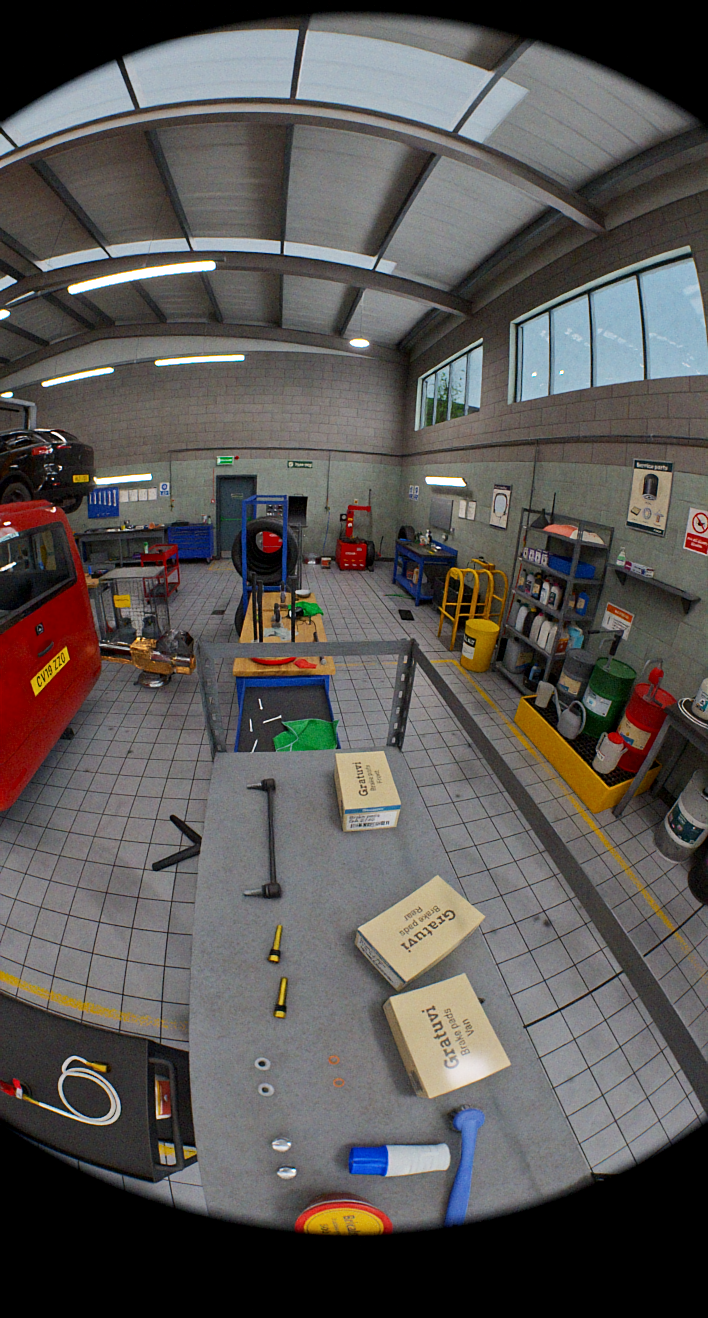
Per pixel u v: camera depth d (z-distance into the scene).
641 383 2.069
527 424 3.796
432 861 0.626
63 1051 0.249
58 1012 0.608
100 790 2.015
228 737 2.786
